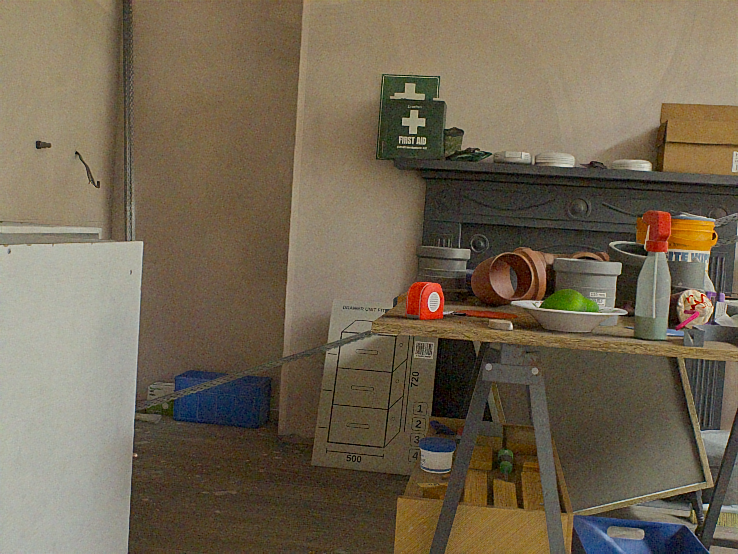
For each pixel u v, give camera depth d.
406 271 3.657
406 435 3.411
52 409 1.456
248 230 4.141
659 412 2.803
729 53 3.432
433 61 3.602
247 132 4.120
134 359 1.798
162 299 4.219
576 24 3.513
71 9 3.710
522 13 3.542
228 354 4.182
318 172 3.693
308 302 3.725
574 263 1.733
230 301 4.169
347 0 3.643
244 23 4.099
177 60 4.155
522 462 2.090
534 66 3.544
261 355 4.159
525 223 3.516
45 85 3.546
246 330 4.164
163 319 4.222
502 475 1.966
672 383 2.796
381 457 3.394
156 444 3.584
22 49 3.362
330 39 3.661
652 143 3.490
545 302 1.587
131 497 2.902
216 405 3.977
